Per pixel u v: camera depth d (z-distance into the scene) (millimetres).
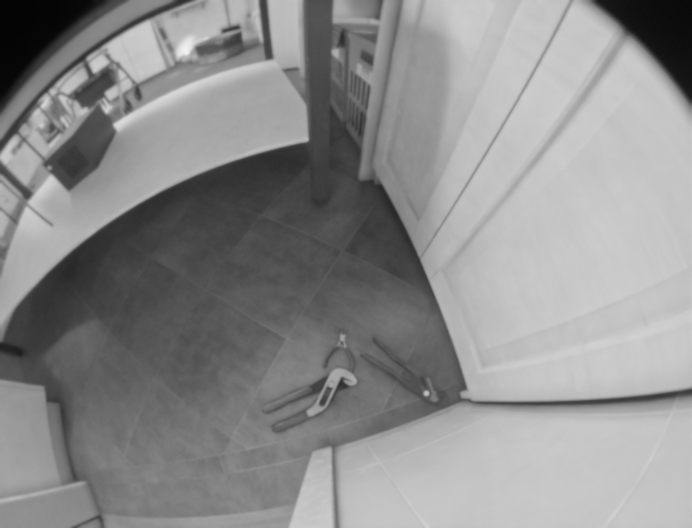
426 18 160
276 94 569
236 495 529
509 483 176
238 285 651
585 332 214
